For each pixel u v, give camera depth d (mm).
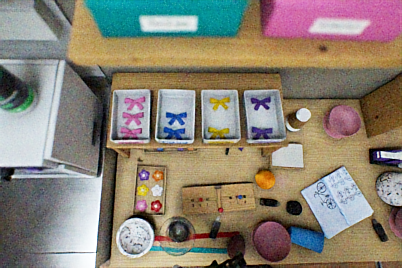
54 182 719
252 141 659
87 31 333
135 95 709
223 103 715
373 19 302
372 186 867
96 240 680
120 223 806
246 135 684
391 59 338
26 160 464
